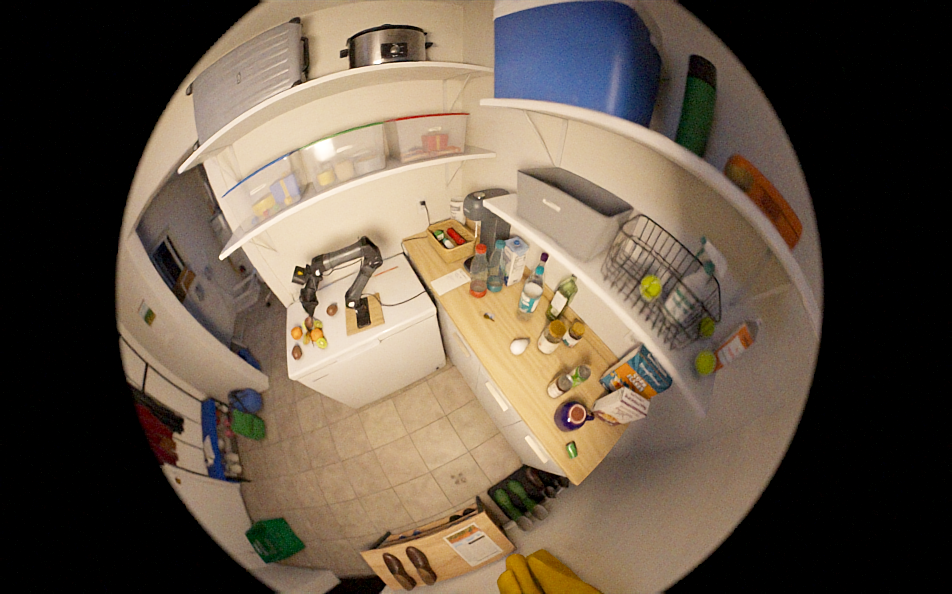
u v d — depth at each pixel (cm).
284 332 174.8
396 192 107.5
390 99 66.9
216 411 67.7
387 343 99.4
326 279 115.6
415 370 138.6
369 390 122.8
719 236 23.4
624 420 50.3
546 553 31.6
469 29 44.7
